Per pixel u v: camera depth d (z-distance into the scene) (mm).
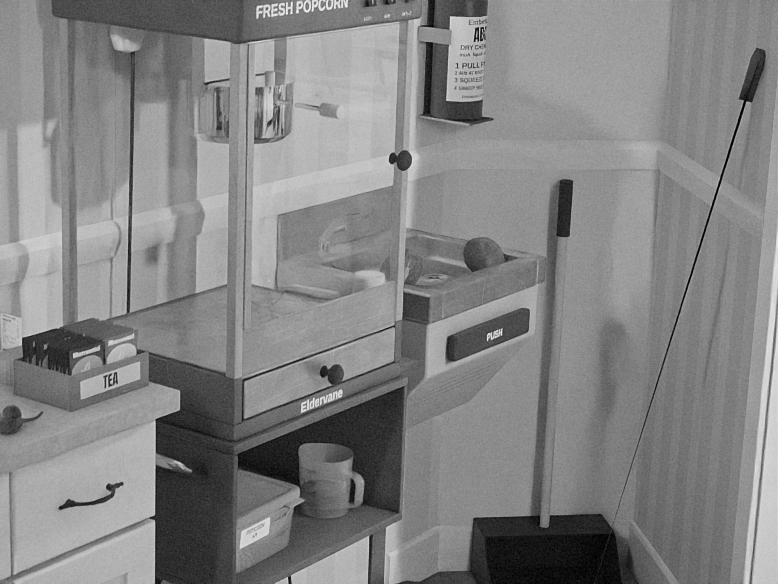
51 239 2983
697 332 3775
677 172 3844
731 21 3564
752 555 3463
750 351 3473
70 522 2466
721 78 3622
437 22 3707
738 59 3527
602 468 4184
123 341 2528
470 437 4110
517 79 3905
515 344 3604
